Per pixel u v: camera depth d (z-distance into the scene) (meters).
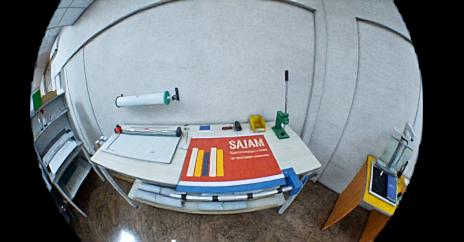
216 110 1.138
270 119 1.204
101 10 0.534
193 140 0.945
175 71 0.982
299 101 1.145
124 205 0.864
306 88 1.094
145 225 0.730
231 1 0.775
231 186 0.569
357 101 0.747
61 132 0.592
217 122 1.186
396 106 0.293
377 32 0.311
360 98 0.711
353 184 0.645
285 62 0.992
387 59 0.311
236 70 1.009
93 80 0.900
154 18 0.776
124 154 0.692
